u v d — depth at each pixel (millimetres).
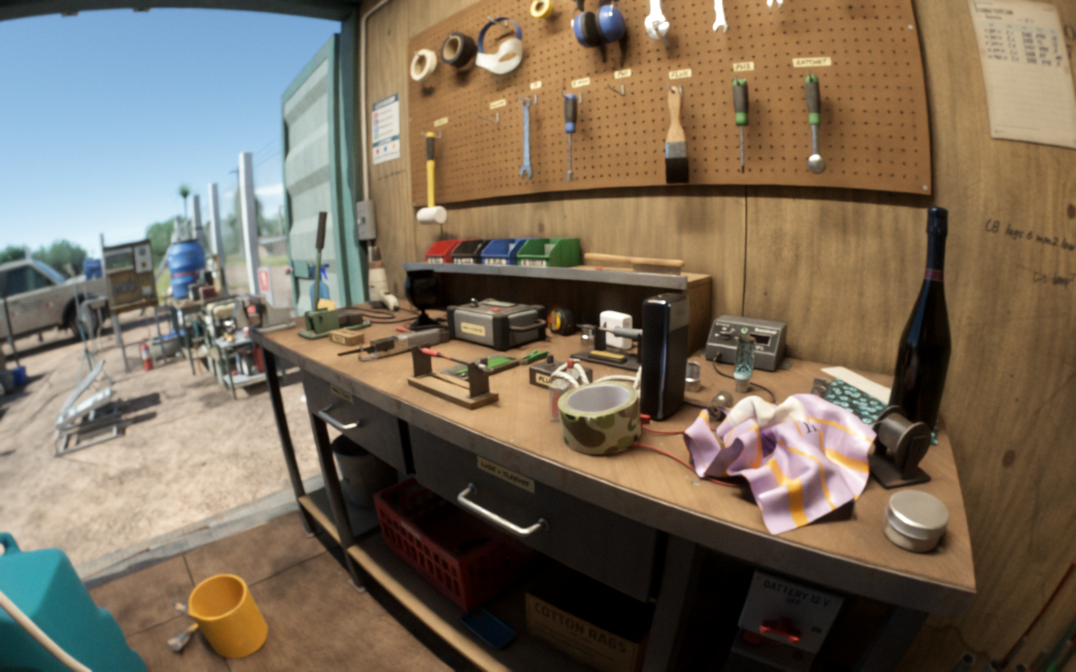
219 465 2237
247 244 4075
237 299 1316
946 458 435
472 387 725
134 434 2561
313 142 2217
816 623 379
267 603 1296
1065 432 466
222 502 1886
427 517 1517
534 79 1150
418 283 1245
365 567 1285
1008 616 545
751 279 925
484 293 1516
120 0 933
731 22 764
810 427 443
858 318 777
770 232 870
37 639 447
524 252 1191
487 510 654
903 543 310
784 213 838
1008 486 569
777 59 729
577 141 1116
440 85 1404
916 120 579
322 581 1441
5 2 554
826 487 387
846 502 401
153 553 1435
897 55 559
